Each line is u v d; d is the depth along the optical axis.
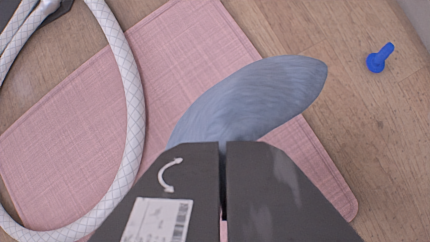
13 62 0.405
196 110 0.152
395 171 0.327
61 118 0.381
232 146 0.099
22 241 0.345
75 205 0.369
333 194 0.331
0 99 0.403
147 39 0.374
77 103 0.379
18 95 0.398
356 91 0.340
